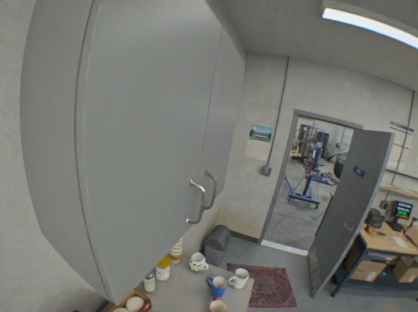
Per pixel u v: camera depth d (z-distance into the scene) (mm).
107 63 152
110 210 205
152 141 262
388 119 1552
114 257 221
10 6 139
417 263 1286
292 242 2555
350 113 1727
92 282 239
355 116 1710
